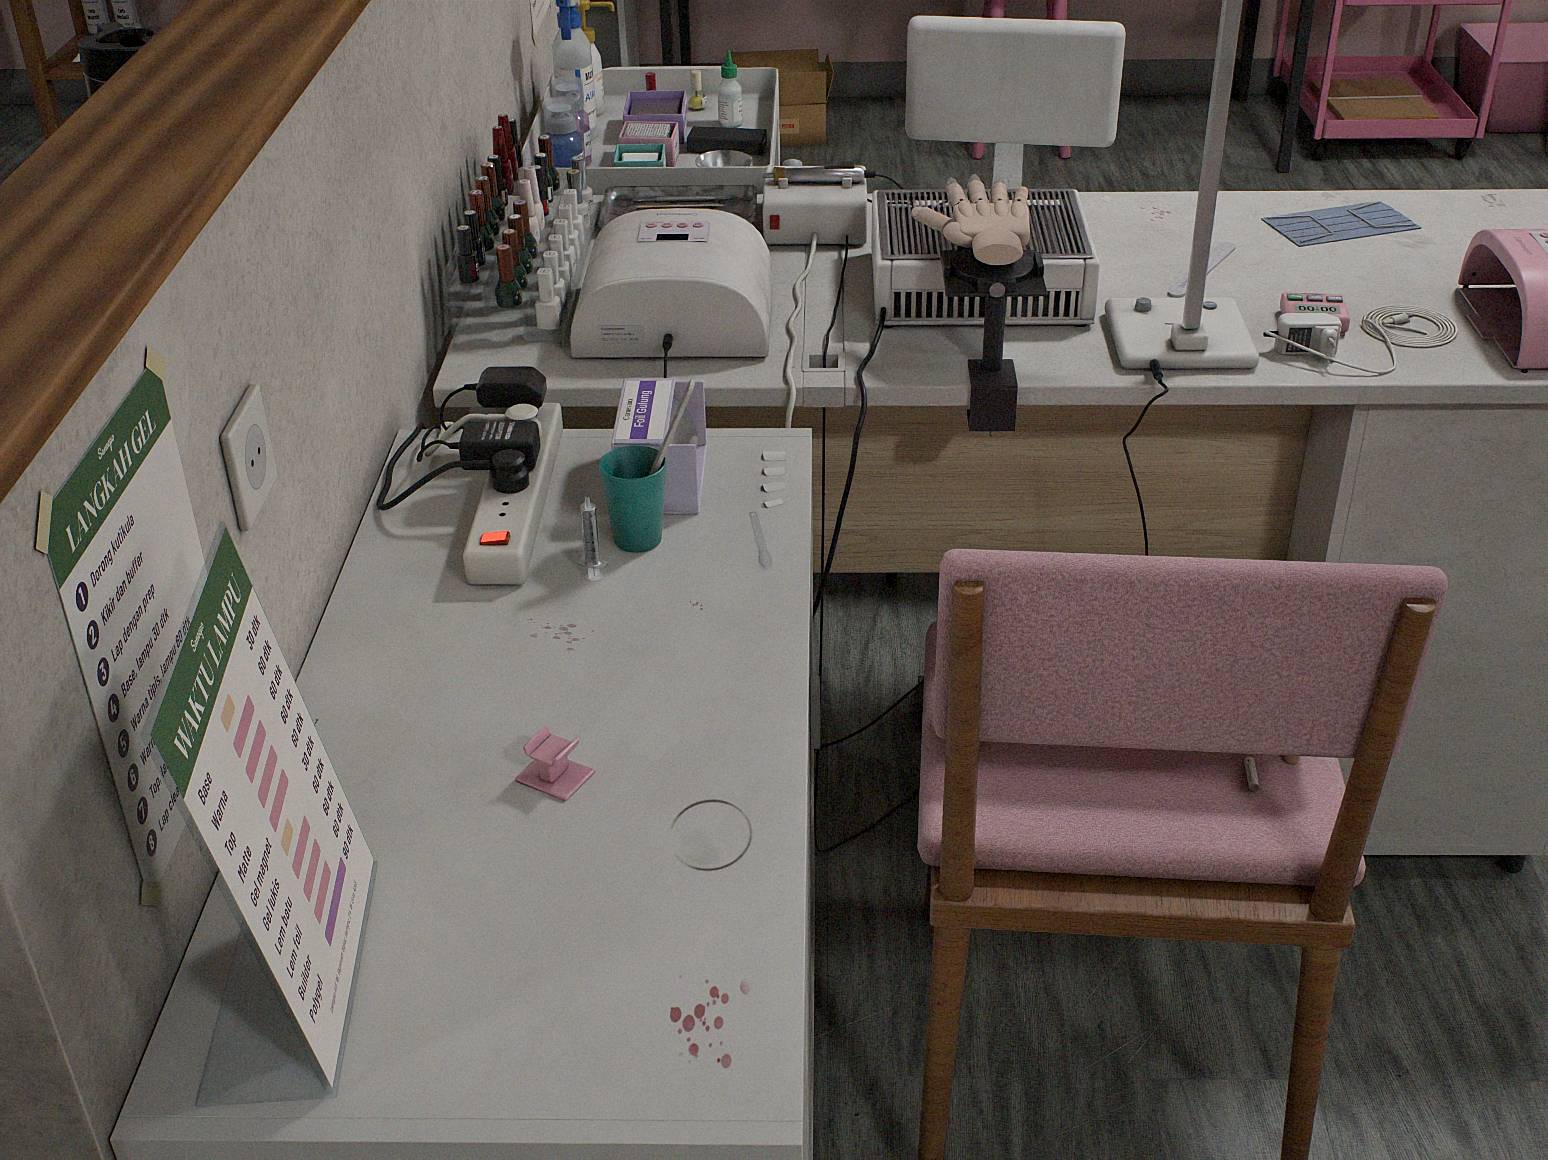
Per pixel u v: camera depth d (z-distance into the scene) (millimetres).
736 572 1609
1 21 4864
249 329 1371
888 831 2433
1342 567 1459
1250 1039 2119
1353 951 2235
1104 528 2203
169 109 1365
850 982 2205
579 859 1298
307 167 1524
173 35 1522
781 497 1716
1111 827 1758
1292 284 2099
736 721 1429
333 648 1521
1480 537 2028
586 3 2611
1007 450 2143
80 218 1187
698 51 4869
